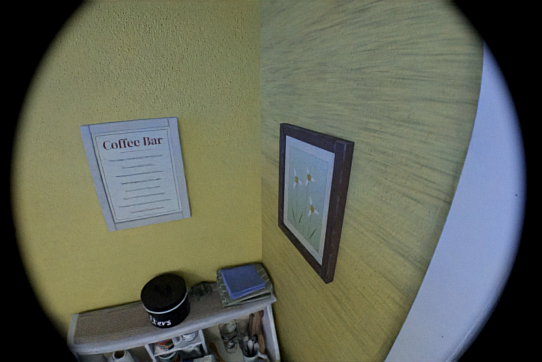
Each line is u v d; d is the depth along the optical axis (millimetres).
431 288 265
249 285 859
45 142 549
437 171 259
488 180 193
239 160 803
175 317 726
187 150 721
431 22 228
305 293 649
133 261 778
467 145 222
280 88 611
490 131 185
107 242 718
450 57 219
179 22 585
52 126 545
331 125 437
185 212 770
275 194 754
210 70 664
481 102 188
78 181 621
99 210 674
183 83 648
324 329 571
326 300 544
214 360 847
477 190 205
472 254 214
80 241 679
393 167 320
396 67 287
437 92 243
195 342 856
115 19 520
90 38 511
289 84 562
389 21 280
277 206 753
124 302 819
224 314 802
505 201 179
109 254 734
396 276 338
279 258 806
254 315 1038
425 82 254
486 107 184
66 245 664
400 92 289
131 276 795
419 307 283
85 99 560
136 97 612
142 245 772
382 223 354
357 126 374
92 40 515
